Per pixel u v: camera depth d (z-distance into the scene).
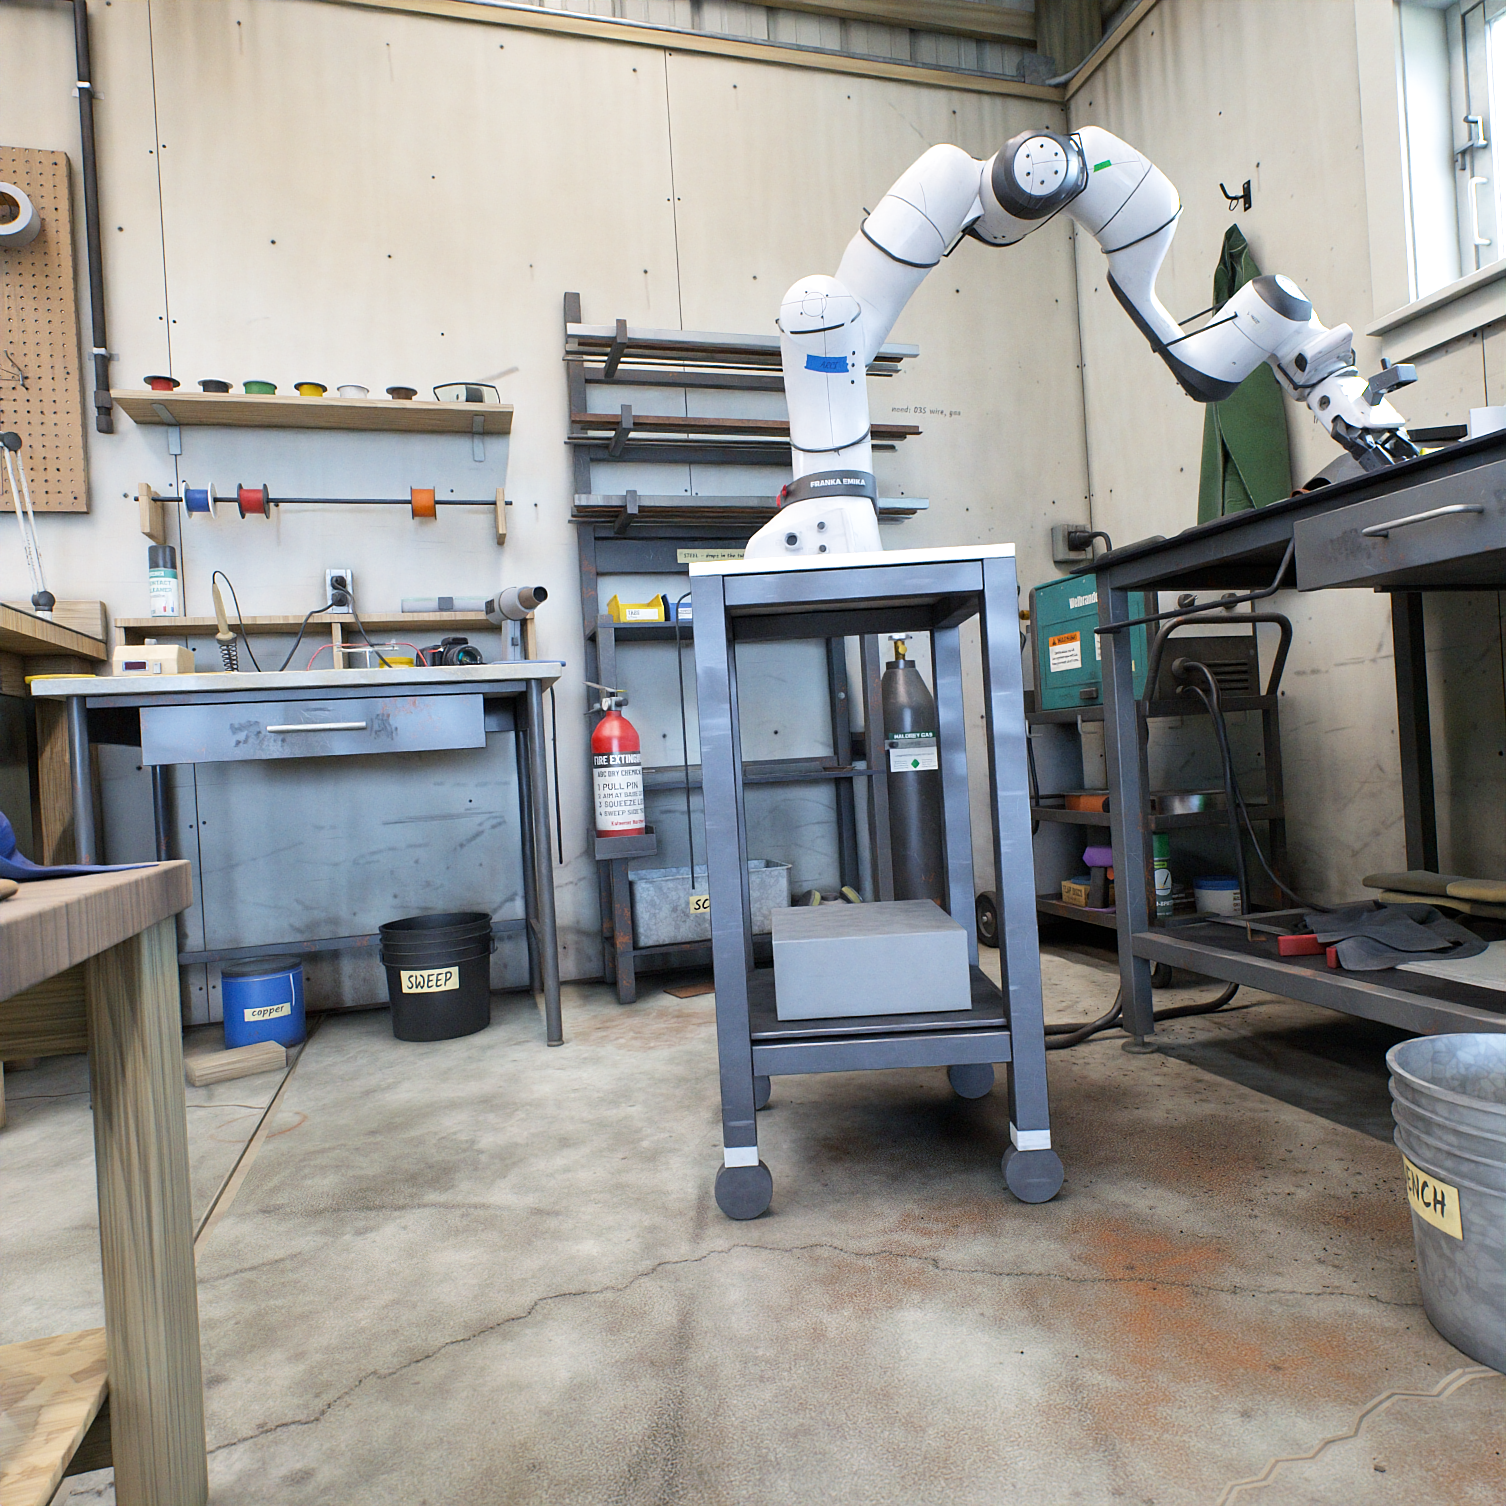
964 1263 1.094
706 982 2.510
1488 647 1.910
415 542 2.516
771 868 2.468
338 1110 1.723
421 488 2.522
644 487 2.679
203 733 1.873
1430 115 2.019
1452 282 2.027
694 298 2.726
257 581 2.415
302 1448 0.856
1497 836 1.914
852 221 2.859
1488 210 1.981
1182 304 2.635
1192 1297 1.002
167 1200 0.743
